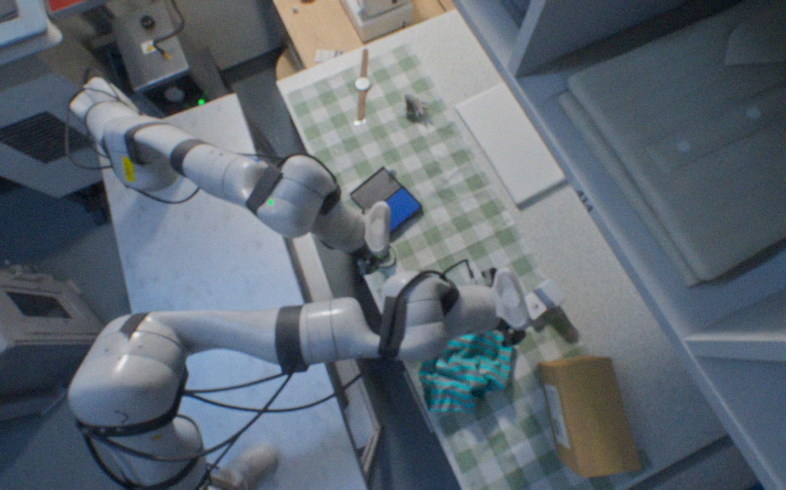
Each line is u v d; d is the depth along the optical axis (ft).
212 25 5.500
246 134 3.713
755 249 0.971
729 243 0.974
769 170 1.020
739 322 0.954
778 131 1.048
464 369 2.326
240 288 3.326
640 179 1.036
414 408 5.197
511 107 2.948
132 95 4.593
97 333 5.190
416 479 4.973
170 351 1.268
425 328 1.288
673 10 1.303
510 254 2.691
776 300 0.983
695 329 1.033
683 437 2.368
